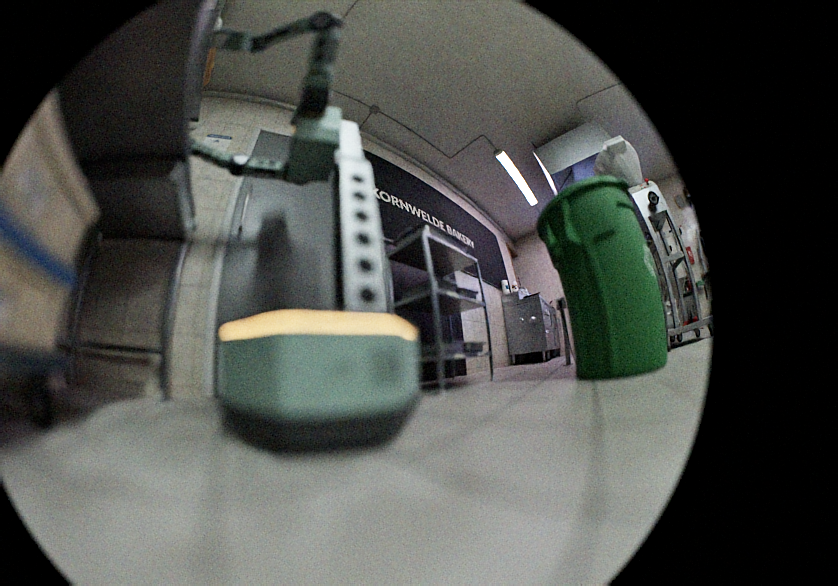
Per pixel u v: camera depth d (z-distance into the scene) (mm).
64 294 200
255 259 1131
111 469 153
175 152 454
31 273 94
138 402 585
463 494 184
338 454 361
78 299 534
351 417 331
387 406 353
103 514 71
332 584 84
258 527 148
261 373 345
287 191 1301
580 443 177
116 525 70
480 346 1228
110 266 718
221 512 160
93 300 652
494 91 982
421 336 1614
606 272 414
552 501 105
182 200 614
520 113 1103
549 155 1230
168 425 421
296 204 1316
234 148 1155
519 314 2353
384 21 522
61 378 421
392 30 612
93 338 635
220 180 1084
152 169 434
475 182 2466
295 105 1495
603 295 437
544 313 2127
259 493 215
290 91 1313
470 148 1885
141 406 540
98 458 159
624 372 332
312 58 365
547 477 148
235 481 235
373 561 108
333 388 337
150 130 325
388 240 1623
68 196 142
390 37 695
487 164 2067
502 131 1464
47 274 135
